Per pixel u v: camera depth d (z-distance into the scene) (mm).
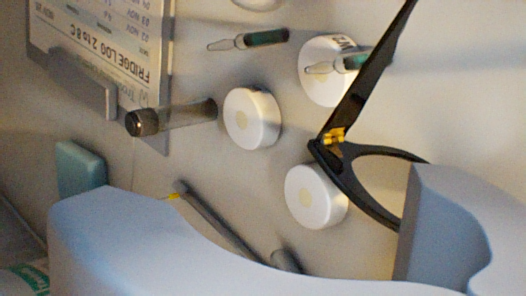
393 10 491
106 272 200
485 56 449
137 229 218
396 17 432
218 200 666
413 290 196
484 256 216
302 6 548
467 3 450
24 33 870
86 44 766
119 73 732
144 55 696
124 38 714
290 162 590
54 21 805
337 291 194
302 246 599
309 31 548
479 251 222
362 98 457
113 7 717
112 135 772
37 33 838
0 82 944
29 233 958
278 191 607
